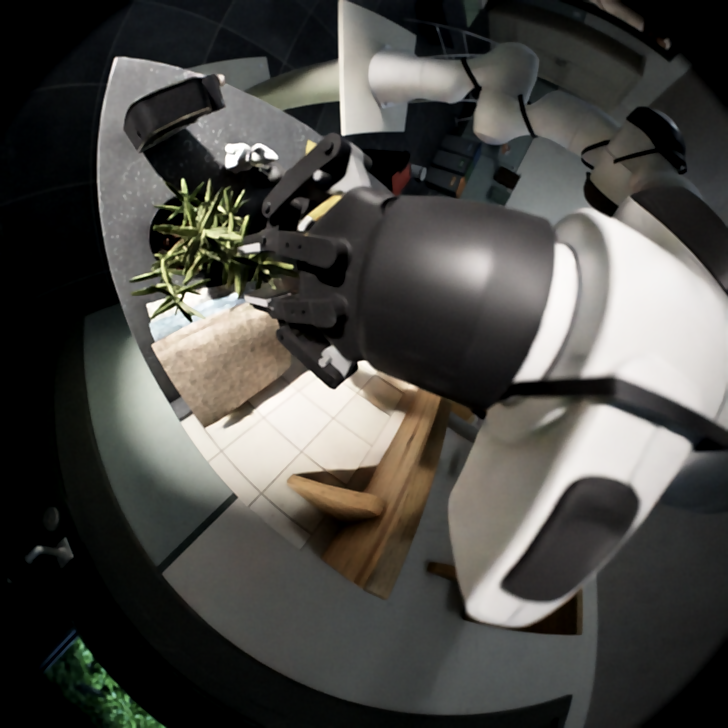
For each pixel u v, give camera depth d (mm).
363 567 123
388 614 202
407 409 641
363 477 417
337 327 91
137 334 194
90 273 269
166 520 181
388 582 104
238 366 297
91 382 219
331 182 58
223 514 245
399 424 580
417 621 196
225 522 237
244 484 299
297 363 598
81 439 139
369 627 177
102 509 108
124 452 203
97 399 213
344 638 153
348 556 168
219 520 234
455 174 1796
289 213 79
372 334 51
